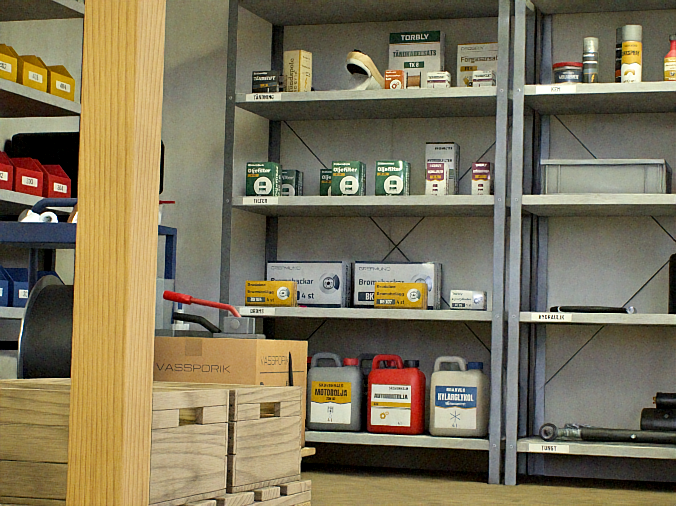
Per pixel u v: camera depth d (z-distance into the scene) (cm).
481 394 515.4
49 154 521.7
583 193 505.9
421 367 561.5
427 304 528.9
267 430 314.5
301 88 545.9
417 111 550.8
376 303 527.7
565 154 549.7
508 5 512.4
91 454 246.7
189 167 596.0
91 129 250.5
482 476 533.2
